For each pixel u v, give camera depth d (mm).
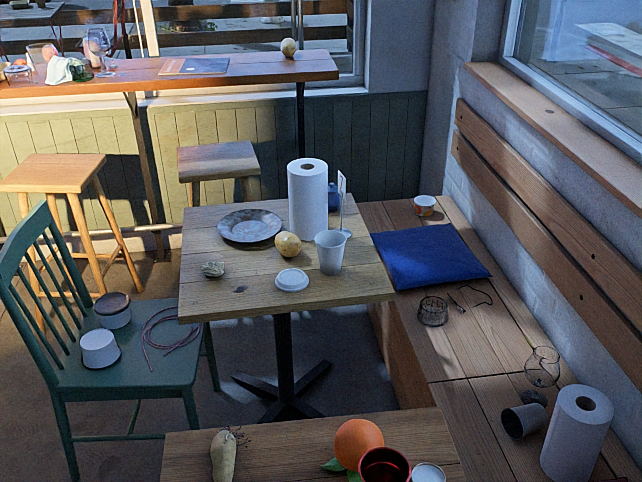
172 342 1924
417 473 1058
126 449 2124
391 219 2571
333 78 2495
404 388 2167
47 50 2499
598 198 1598
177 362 1848
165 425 2212
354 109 2941
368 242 1887
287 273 1722
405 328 1978
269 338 2607
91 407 2288
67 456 1941
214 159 2417
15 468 2062
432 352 1881
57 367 1834
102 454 2107
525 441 1593
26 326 1652
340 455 1139
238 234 1922
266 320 2708
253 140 2950
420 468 1067
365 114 2964
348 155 3071
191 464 1203
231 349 2551
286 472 1185
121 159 2904
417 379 1974
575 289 1705
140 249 3185
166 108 2796
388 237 2345
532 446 1579
